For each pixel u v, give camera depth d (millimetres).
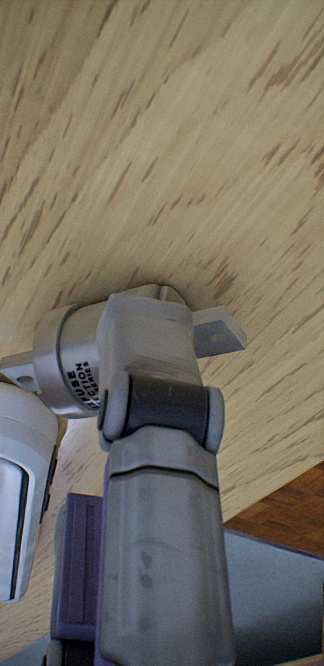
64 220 169
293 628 3304
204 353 175
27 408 224
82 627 133
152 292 176
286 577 2740
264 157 145
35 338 181
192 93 135
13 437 218
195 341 174
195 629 80
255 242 166
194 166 150
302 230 160
